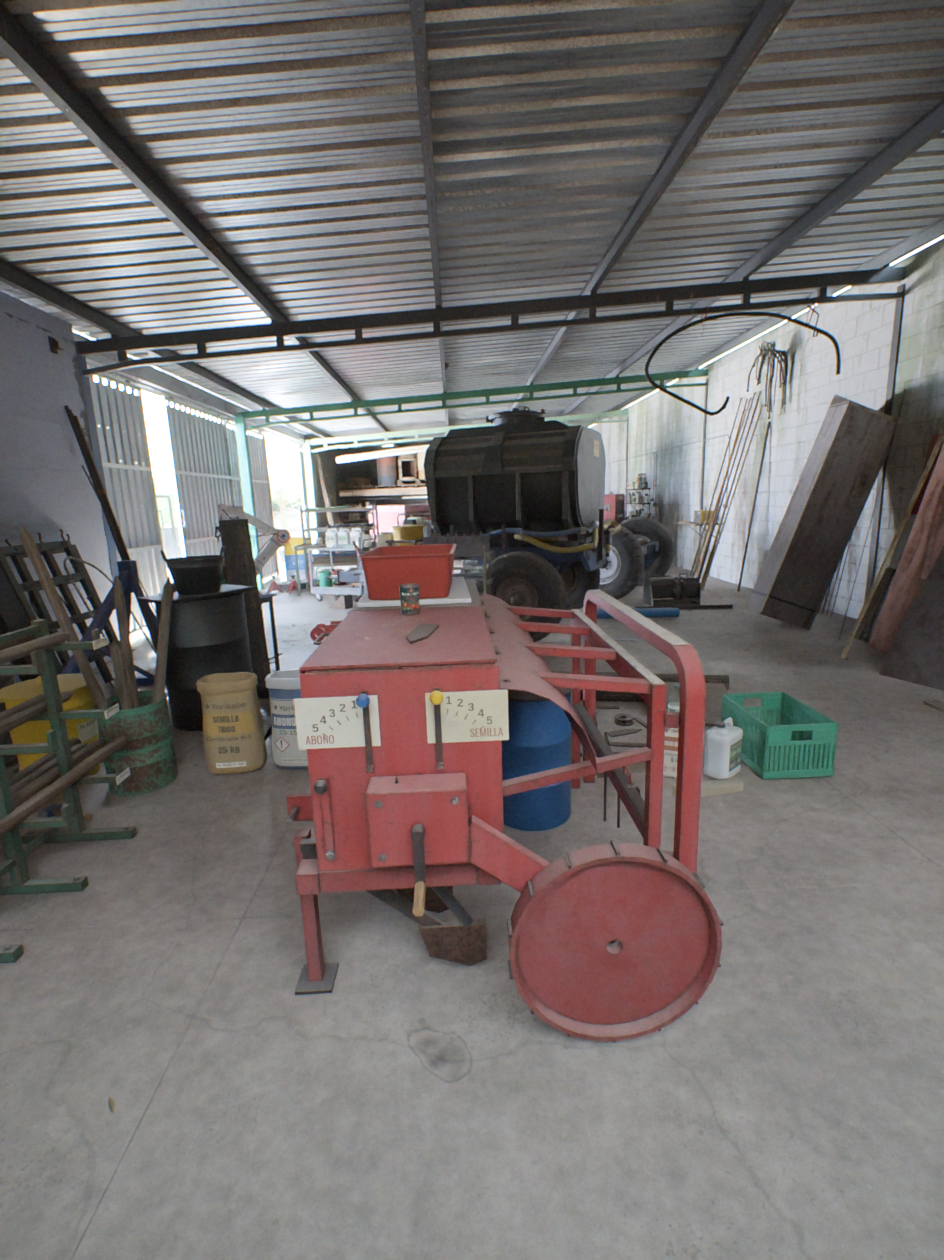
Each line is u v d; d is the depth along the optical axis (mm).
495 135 3233
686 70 2852
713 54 2761
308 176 3447
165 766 3105
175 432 7852
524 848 1481
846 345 6473
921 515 4804
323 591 8791
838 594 6781
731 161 3727
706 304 6412
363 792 1476
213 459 9042
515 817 2584
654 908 1454
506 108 3027
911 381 5584
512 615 2608
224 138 3032
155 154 3107
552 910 1445
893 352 5775
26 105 2664
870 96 3194
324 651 1570
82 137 2916
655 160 3649
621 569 7748
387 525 13567
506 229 4378
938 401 5285
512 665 1663
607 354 8906
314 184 3537
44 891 2260
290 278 4902
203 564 3785
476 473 5821
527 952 1467
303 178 3462
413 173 3525
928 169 4087
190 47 2432
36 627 2392
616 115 3150
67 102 2540
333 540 9002
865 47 2845
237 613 3919
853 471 5734
